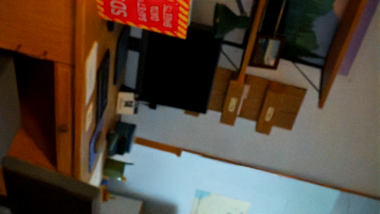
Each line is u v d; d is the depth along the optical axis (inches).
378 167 128.36
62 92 90.61
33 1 79.12
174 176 207.30
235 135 130.38
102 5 82.91
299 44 109.80
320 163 131.18
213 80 110.42
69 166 103.52
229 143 132.56
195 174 204.18
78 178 104.01
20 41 84.83
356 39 106.27
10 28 83.43
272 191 202.34
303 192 199.49
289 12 105.33
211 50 105.67
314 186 196.22
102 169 124.03
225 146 133.52
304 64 112.60
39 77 119.10
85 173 106.48
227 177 201.86
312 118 122.22
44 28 82.15
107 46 98.03
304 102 119.62
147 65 109.93
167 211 223.06
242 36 111.26
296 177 136.04
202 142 134.13
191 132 132.56
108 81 102.96
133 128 126.54
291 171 134.95
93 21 83.94
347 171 131.24
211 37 103.73
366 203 160.80
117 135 119.65
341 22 103.56
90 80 91.03
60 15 79.93
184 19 81.02
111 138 118.13
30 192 83.10
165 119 131.34
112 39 100.62
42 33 82.89
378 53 107.43
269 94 115.96
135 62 121.38
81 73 85.73
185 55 107.19
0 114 92.76
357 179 132.43
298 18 105.84
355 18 92.09
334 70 100.18
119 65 109.71
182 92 113.37
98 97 99.33
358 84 113.50
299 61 112.35
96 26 86.57
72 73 87.39
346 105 117.85
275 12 100.65
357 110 118.16
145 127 134.51
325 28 106.11
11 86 94.74
